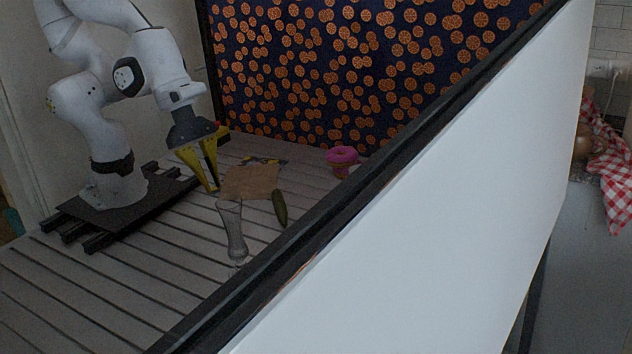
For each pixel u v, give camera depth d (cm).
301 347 26.8
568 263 158.3
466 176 46.9
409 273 38.9
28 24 165.7
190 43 213.1
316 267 26.4
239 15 172.6
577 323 165.7
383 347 37.6
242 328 23.0
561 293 164.5
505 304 85.0
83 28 130.6
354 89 160.8
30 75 171.1
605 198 136.8
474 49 134.2
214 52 186.5
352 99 163.0
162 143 217.4
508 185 65.0
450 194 43.7
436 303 47.4
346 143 172.3
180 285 119.4
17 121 172.1
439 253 44.7
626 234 143.2
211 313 23.9
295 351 26.3
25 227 204.8
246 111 191.5
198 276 121.9
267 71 177.1
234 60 183.2
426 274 42.7
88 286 121.3
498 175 58.6
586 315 162.4
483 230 57.8
